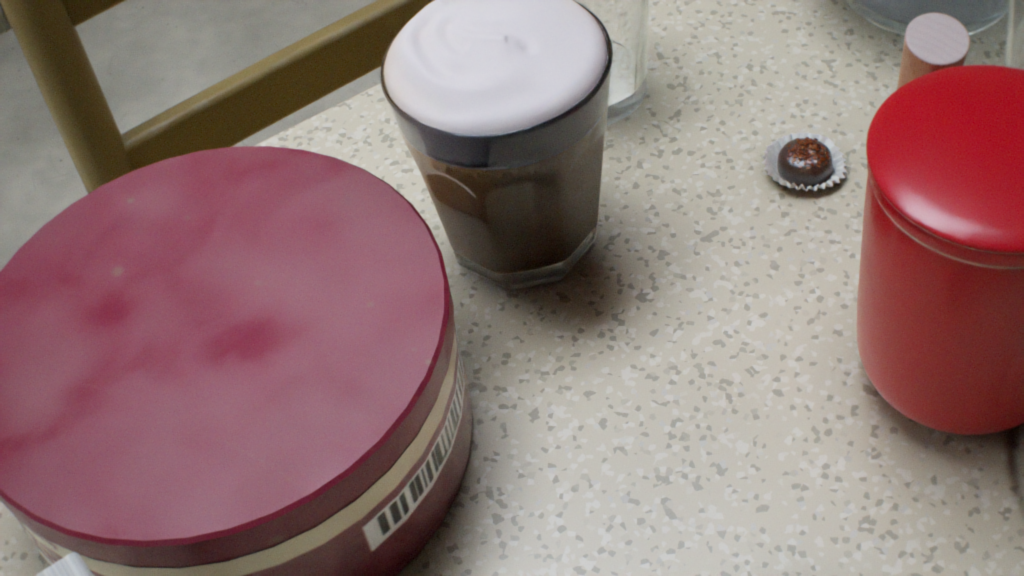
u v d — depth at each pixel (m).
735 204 0.611
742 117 0.646
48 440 0.474
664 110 0.655
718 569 0.498
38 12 0.766
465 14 0.536
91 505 0.455
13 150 1.854
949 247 0.434
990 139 0.450
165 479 0.458
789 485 0.517
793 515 0.508
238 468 0.458
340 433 0.462
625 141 0.645
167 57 1.940
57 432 0.476
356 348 0.485
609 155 0.640
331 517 0.462
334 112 0.682
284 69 0.888
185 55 1.938
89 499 0.456
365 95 0.687
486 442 0.546
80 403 0.483
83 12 0.792
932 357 0.477
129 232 0.536
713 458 0.529
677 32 0.691
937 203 0.437
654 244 0.602
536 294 0.591
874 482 0.513
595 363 0.564
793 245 0.592
